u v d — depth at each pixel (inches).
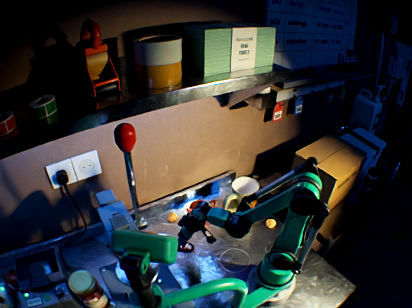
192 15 27.93
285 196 20.58
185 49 24.42
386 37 58.79
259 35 24.72
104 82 18.79
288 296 25.49
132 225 19.68
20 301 21.59
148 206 36.60
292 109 46.93
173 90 20.43
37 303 18.93
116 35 24.42
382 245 67.33
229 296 26.92
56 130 16.26
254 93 31.18
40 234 29.37
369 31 51.89
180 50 20.69
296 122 49.63
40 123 16.03
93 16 21.94
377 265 61.15
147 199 37.67
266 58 26.78
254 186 38.02
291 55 39.13
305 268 29.70
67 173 28.05
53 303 19.63
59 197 29.07
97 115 17.67
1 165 22.53
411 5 66.03
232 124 40.05
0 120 14.56
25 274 22.85
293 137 51.47
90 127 17.77
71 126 16.84
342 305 52.26
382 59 62.31
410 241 65.96
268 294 23.64
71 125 16.81
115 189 33.62
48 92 21.26
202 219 25.28
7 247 26.52
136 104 19.08
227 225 23.72
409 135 70.89
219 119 38.11
